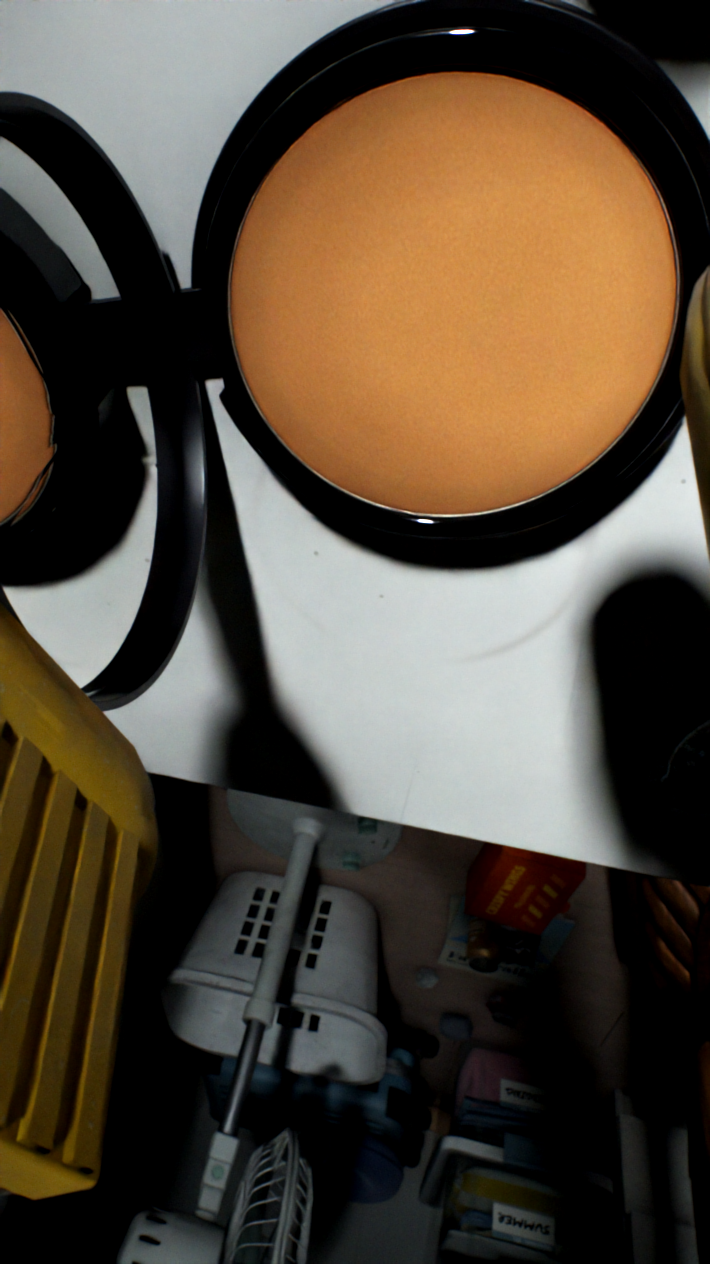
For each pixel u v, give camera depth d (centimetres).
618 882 142.8
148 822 8.3
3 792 6.4
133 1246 93.3
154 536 12.6
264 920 163.0
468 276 10.3
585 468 11.7
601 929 153.4
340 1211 209.9
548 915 139.2
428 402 11.5
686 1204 176.6
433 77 9.0
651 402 10.8
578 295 10.2
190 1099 227.3
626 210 9.5
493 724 17.6
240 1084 110.9
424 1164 218.5
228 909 159.0
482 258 10.1
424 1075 215.6
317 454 12.5
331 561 15.6
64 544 10.0
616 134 9.0
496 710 17.3
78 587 10.3
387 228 10.1
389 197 9.9
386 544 15.1
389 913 166.3
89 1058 6.2
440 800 19.7
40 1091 5.6
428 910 162.3
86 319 10.7
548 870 130.9
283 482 14.7
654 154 9.0
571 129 9.1
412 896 160.3
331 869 160.4
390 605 16.0
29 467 9.3
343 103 9.4
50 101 11.4
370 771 19.5
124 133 11.5
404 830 146.7
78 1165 5.8
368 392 11.6
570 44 9.6
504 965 167.3
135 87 11.1
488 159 9.4
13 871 6.3
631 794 18.1
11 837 6.3
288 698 18.5
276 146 9.7
